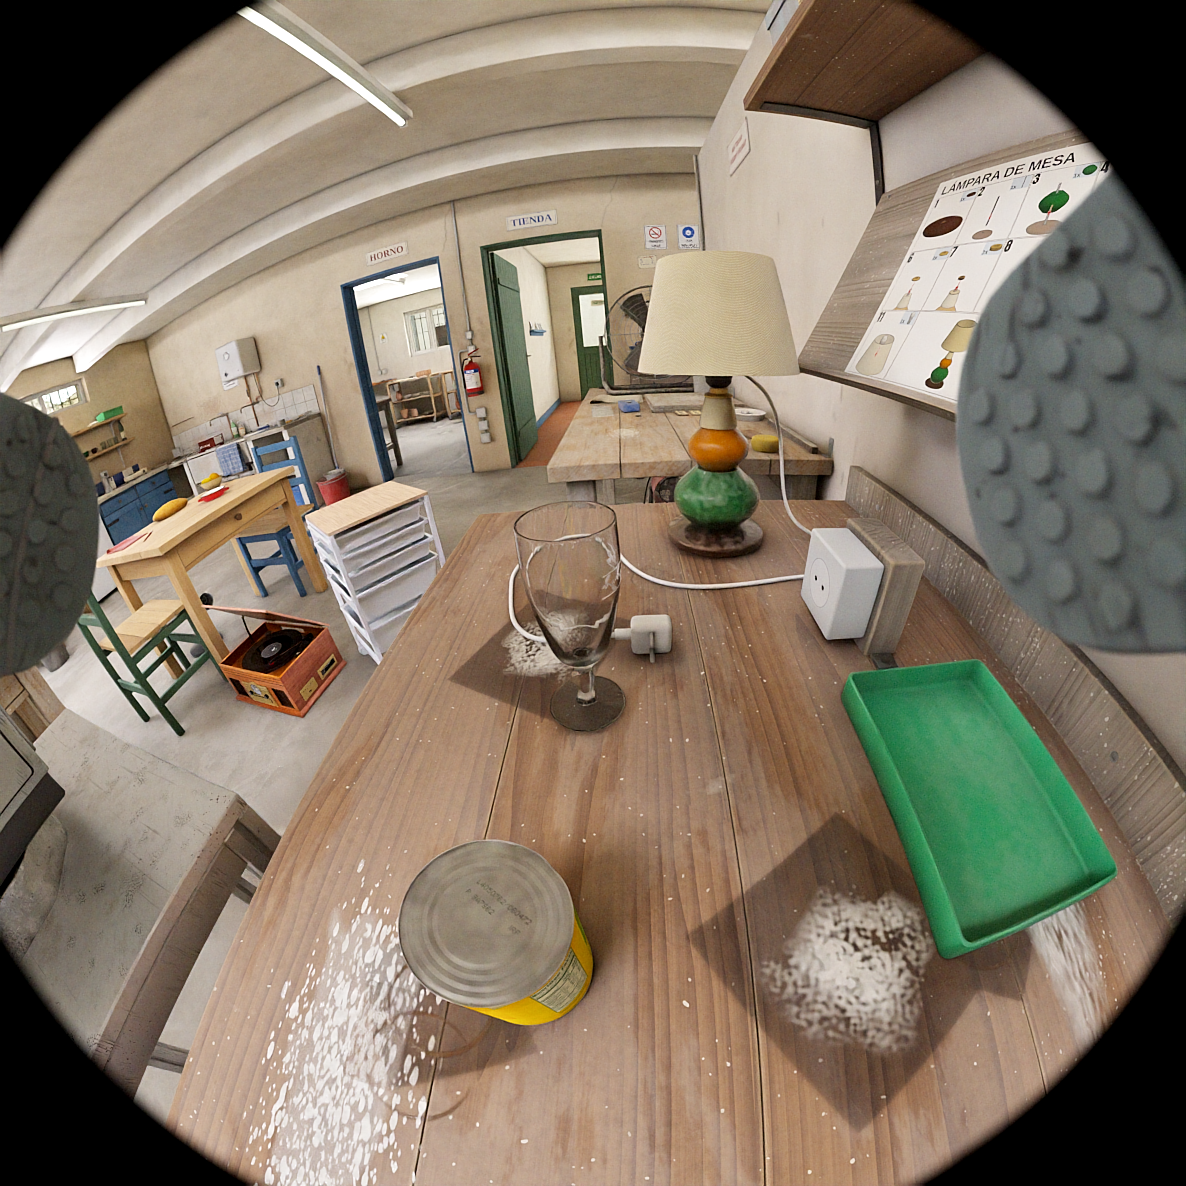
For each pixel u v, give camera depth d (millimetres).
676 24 731
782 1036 149
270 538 2093
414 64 839
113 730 1360
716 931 210
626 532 680
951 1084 92
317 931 212
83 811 219
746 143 822
